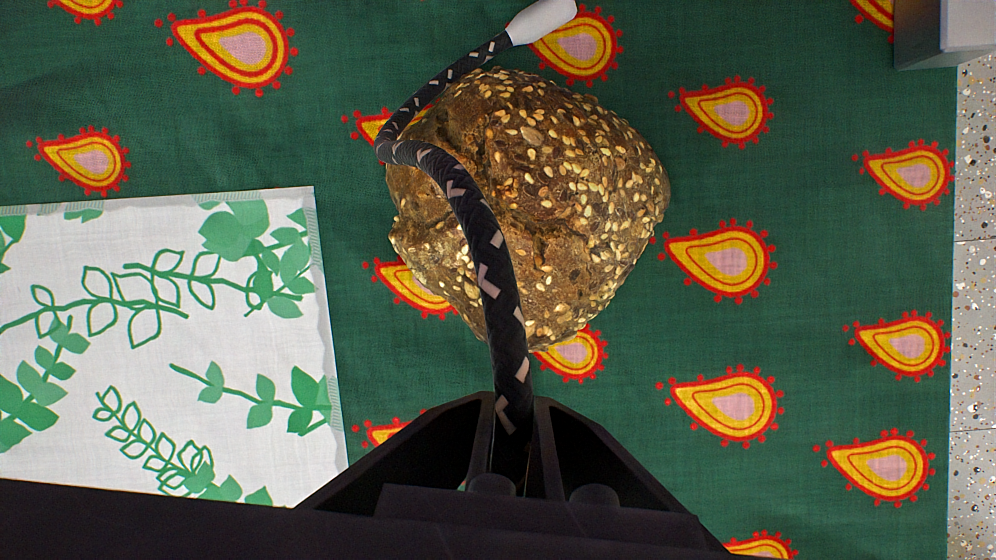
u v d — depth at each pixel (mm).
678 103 229
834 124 230
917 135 230
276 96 230
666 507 73
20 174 235
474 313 224
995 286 1066
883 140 230
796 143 231
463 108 203
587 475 89
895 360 241
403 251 221
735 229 235
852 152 231
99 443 248
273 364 243
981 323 1075
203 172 234
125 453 248
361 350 243
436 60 228
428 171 117
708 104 229
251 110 231
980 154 1038
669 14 225
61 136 233
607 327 240
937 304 238
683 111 230
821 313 239
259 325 241
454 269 212
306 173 234
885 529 250
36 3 227
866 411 244
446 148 199
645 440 246
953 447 1104
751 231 235
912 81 227
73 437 248
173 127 232
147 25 228
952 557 1131
